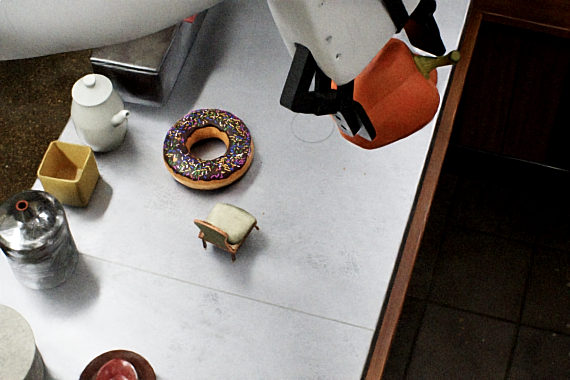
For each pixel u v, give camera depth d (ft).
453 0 4.416
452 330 7.003
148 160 3.983
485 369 6.818
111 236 3.786
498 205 7.584
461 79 5.538
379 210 3.799
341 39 2.251
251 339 3.515
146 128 4.076
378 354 4.614
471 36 5.720
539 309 7.059
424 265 7.316
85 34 1.615
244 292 3.624
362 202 3.824
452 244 7.409
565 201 7.574
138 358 3.437
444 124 5.363
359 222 3.773
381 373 4.563
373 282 3.623
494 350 6.897
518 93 6.853
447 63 2.551
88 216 3.843
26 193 3.572
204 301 3.610
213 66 4.252
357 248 3.708
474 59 6.736
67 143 3.842
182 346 3.510
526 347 6.895
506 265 7.283
